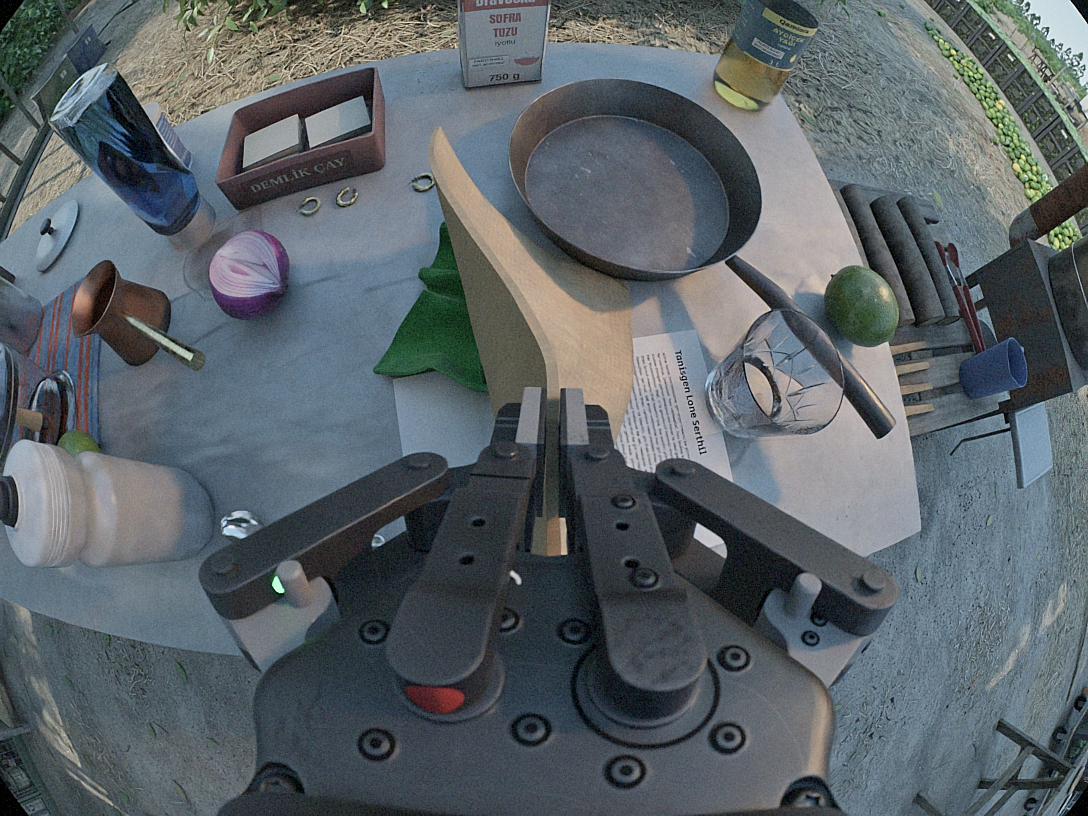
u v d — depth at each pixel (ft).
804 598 0.217
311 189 1.221
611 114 1.335
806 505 1.140
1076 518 4.035
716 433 1.156
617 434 1.093
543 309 0.998
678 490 0.306
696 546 0.346
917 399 4.029
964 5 6.546
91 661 2.681
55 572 0.873
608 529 0.245
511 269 1.002
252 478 1.042
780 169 1.378
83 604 0.875
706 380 1.183
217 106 4.165
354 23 4.583
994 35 6.076
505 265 0.993
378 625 0.200
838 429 1.193
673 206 1.278
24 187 3.730
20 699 2.064
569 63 1.406
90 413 1.003
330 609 0.236
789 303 1.045
